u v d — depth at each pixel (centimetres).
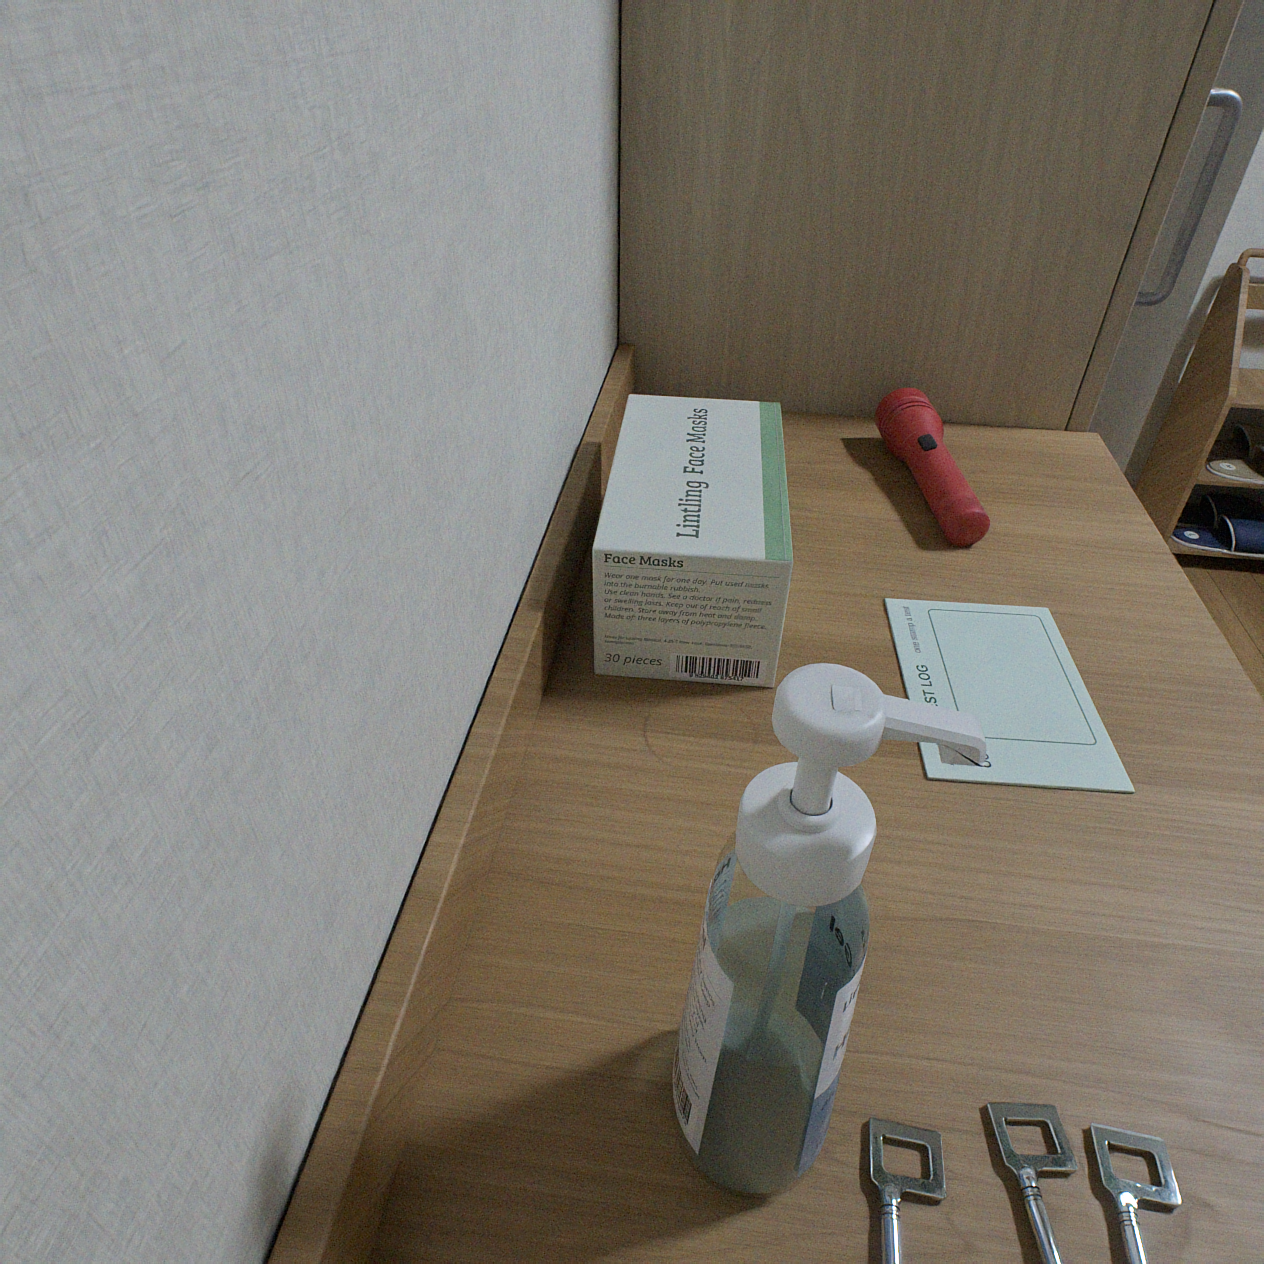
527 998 34.7
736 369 75.3
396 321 27.0
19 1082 14.4
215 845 19.6
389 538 28.1
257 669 20.7
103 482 15.0
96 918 15.8
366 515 26.1
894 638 52.3
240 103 17.9
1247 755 45.6
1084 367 71.5
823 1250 28.3
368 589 26.8
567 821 41.5
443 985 33.4
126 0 14.5
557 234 48.3
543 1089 32.0
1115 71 59.3
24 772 13.8
